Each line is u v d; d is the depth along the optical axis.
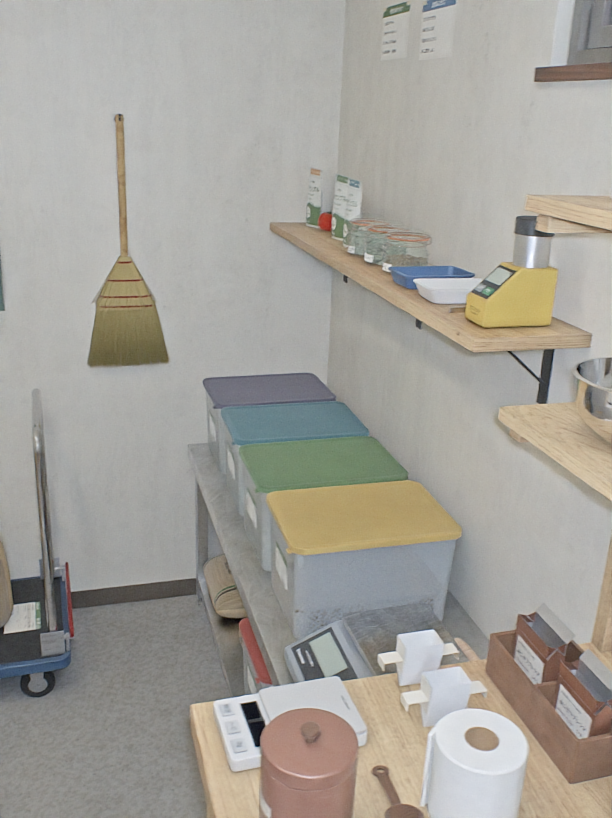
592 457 0.990
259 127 2.480
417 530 1.743
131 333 2.549
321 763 0.895
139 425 2.699
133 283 2.496
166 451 2.757
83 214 2.428
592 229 1.063
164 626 2.786
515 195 1.577
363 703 1.199
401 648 1.137
